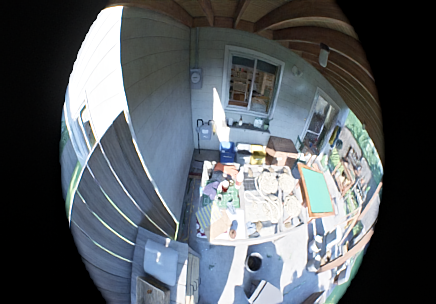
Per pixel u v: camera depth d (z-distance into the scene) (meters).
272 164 2.459
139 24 0.320
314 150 2.275
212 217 1.070
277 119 2.397
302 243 1.454
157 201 1.026
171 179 1.420
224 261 1.389
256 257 1.362
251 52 1.591
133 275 0.326
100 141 0.284
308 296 0.576
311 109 2.094
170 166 1.380
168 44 0.845
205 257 1.405
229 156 2.587
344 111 1.781
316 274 0.833
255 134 2.674
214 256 1.432
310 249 1.253
